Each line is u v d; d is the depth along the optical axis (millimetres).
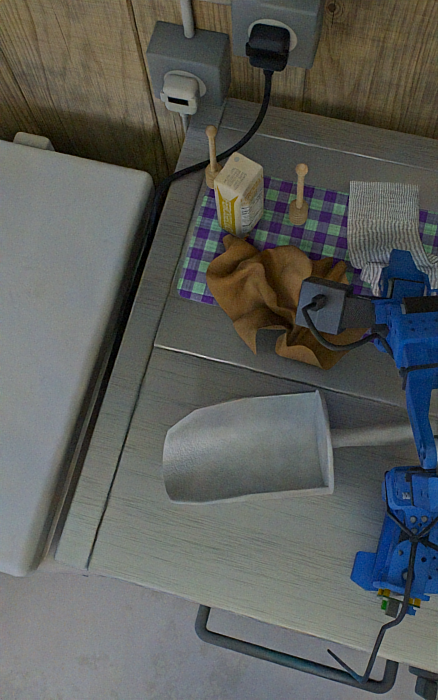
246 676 1646
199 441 817
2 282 997
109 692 1656
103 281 988
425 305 645
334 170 898
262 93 962
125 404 840
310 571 782
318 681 1635
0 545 908
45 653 1685
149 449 825
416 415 577
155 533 801
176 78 885
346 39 831
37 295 989
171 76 886
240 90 968
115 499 813
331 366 813
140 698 1648
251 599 778
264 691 1636
